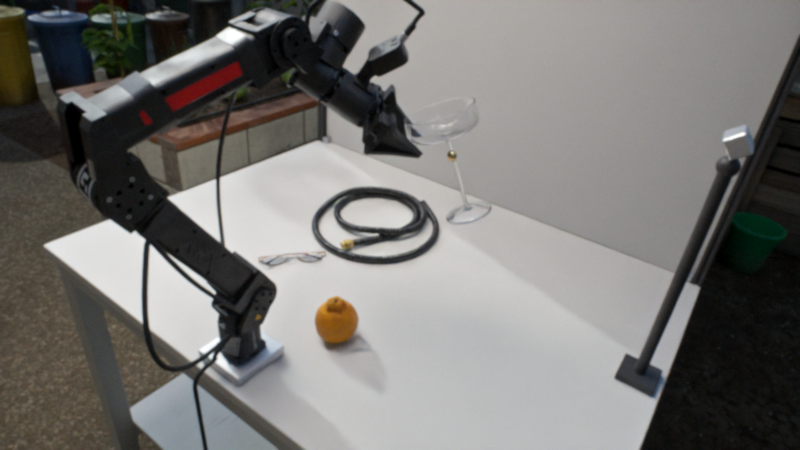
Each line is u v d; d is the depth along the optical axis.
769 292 2.417
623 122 1.059
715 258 2.640
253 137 2.634
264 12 0.621
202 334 0.848
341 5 0.667
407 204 1.257
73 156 0.539
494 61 1.173
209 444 1.266
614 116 1.065
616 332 0.931
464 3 1.164
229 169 2.577
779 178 2.631
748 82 0.909
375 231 1.112
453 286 1.011
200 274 0.665
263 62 0.607
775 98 0.879
